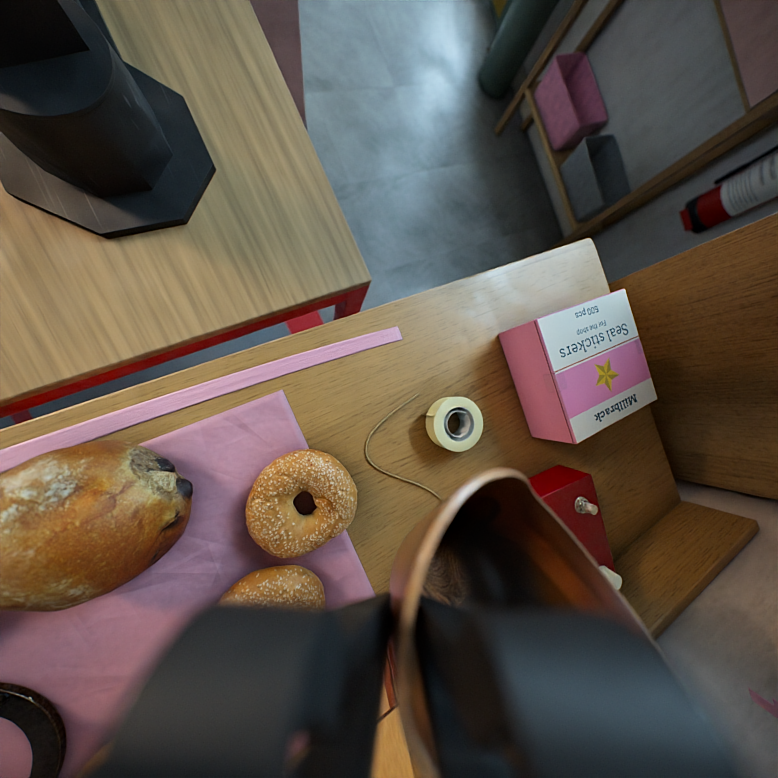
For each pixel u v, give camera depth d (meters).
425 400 0.239
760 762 0.158
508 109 1.283
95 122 0.207
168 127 0.276
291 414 0.206
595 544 0.240
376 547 0.221
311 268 0.320
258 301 0.302
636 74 1.028
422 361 0.239
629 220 1.218
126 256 0.268
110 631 0.170
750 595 0.231
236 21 0.307
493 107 1.393
